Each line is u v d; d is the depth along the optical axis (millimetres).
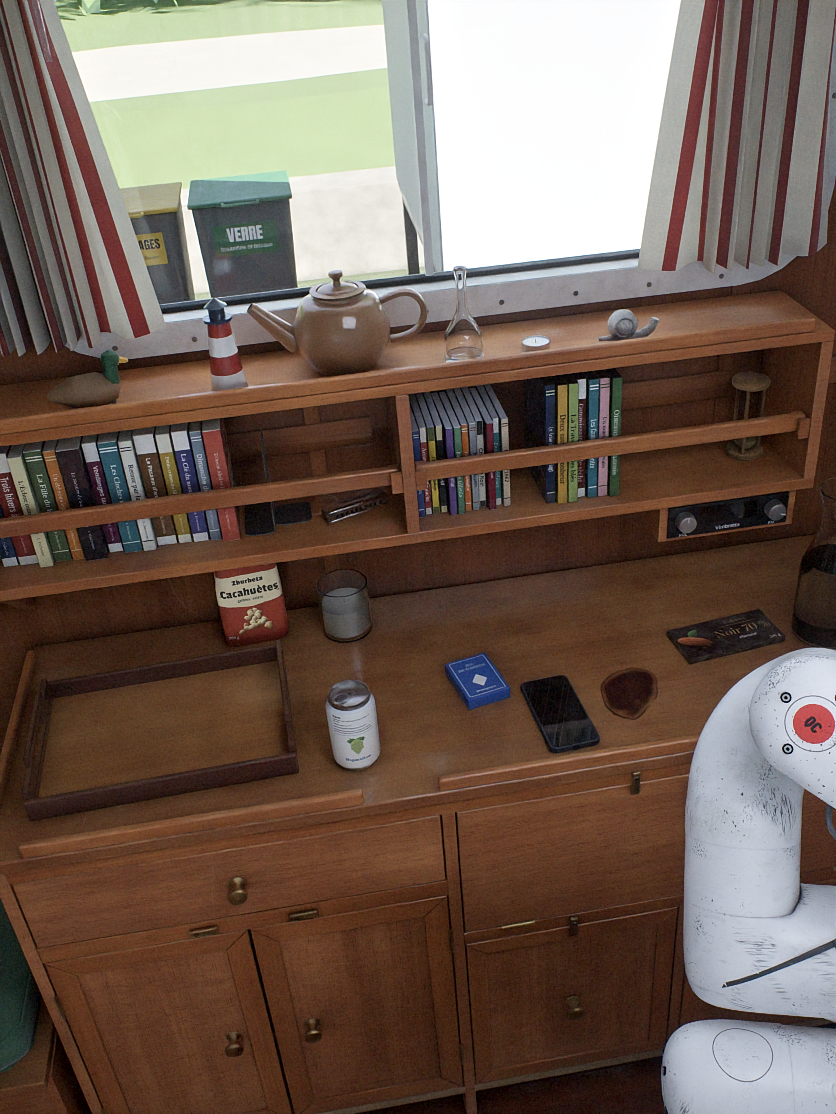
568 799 1481
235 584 1656
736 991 780
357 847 1468
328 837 1449
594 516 1585
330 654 1688
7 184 1371
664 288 1598
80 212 1401
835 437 1788
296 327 1441
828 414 1762
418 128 1464
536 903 1586
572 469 1566
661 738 1479
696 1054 796
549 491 1586
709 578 1791
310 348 1428
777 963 769
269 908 1505
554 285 1570
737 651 1618
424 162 1489
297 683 1634
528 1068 1806
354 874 1495
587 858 1551
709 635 1645
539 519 1574
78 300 1420
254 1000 1605
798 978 767
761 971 771
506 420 1526
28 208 1373
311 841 1448
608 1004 1752
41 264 1409
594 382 1504
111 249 1405
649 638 1667
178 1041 1635
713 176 1486
